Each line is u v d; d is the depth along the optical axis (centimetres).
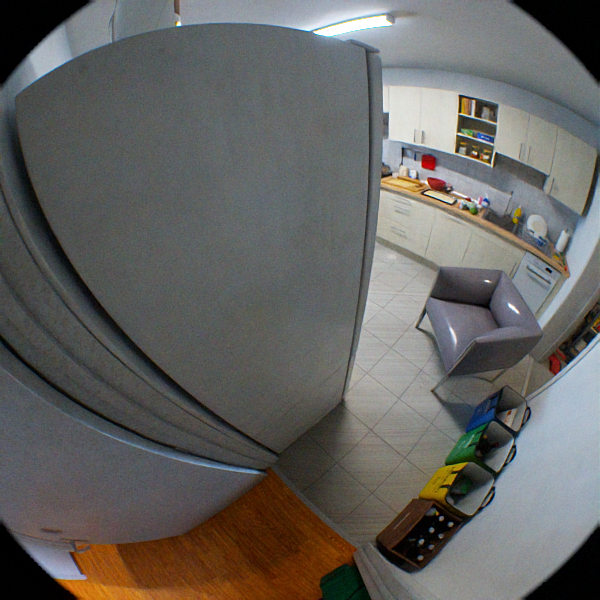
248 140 26.0
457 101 119.5
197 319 37.2
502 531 30.6
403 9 30.9
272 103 24.1
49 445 14.9
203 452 57.6
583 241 81.9
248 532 91.5
